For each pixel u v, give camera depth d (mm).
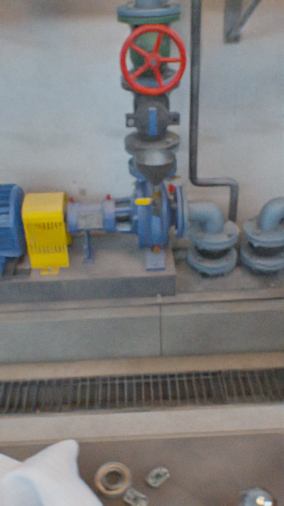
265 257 1811
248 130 1999
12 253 1722
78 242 1923
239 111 1957
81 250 1873
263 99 1934
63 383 1727
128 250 1860
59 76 1868
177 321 1716
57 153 2030
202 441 480
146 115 1481
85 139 2001
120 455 470
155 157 1511
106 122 1966
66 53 1825
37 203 1684
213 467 456
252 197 2160
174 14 1379
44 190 2116
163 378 1749
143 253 1839
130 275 1724
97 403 1816
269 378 1773
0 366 1798
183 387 1786
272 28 1798
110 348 1774
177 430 526
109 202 1713
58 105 1926
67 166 2061
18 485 403
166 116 1485
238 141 2023
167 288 1751
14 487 401
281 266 1796
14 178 2083
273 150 2048
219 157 2058
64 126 1971
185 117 1964
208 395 1812
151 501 431
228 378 1768
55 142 2005
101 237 1948
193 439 482
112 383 1744
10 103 1917
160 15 1340
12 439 525
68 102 1921
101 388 1778
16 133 1980
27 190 2114
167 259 1799
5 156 2031
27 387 1710
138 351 1786
